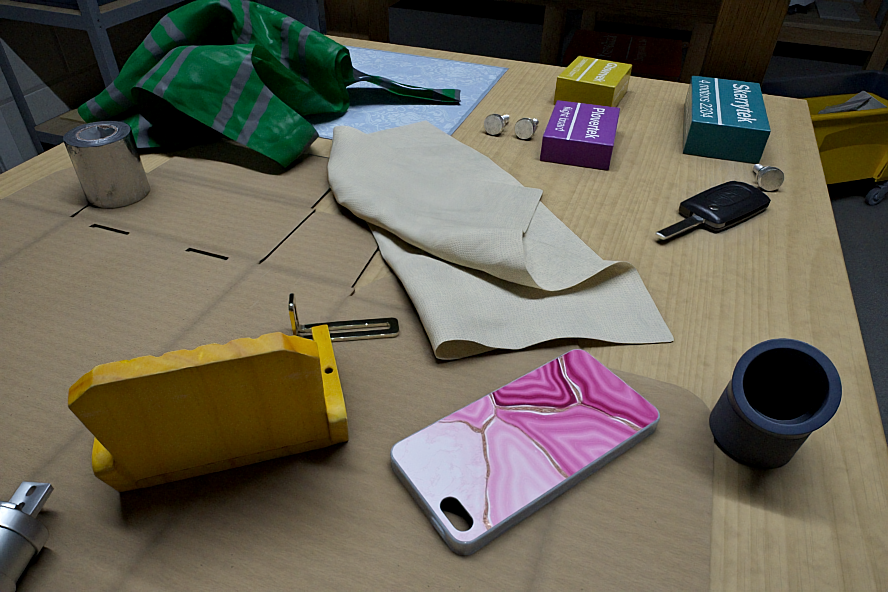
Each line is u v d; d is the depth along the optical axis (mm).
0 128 1972
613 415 305
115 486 268
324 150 554
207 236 439
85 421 225
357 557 256
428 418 314
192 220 455
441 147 557
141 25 2411
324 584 247
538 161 544
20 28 1974
